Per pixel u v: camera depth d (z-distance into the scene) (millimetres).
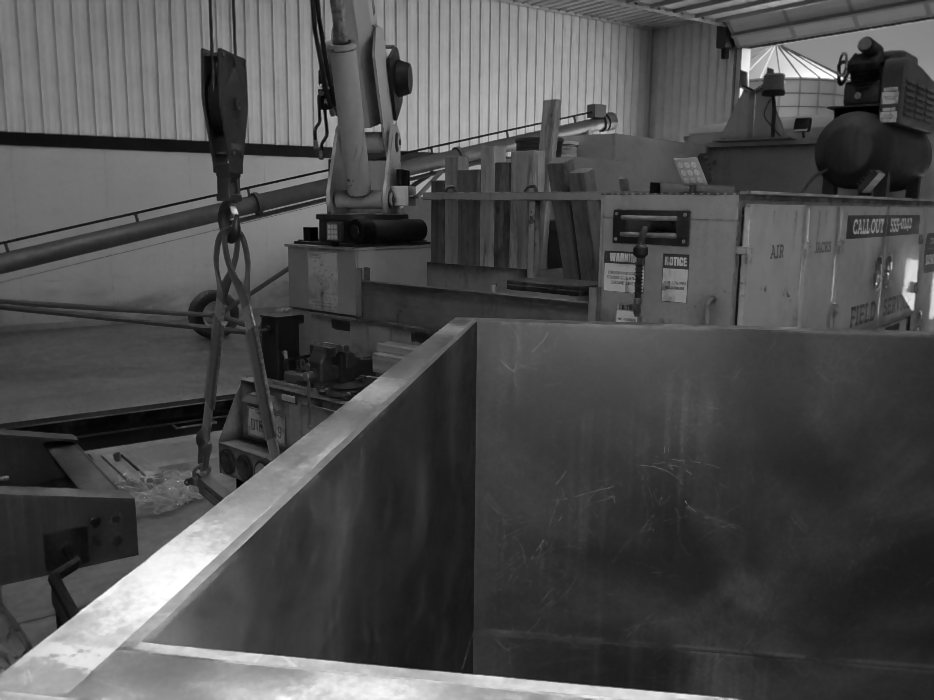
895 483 1668
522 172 3943
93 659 441
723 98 16863
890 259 4088
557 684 423
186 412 7695
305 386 3995
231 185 2613
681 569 1768
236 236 2611
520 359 1745
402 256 4260
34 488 2412
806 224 3181
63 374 8832
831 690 1761
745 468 1710
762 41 15917
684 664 1802
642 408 1722
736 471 1714
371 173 4552
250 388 4188
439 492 1374
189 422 7794
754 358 1670
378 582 988
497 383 1761
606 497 1766
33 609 3734
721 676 1794
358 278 4032
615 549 1783
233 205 2618
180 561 563
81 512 2431
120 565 4200
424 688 419
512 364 1749
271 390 4071
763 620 1759
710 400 1698
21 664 435
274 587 656
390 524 1038
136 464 5370
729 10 14920
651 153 6006
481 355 1756
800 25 15041
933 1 13175
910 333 1628
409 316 3848
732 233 2780
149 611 494
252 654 448
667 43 17882
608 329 1706
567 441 1759
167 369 9146
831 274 3438
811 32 15091
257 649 626
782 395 1674
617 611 1806
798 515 1710
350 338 4115
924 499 1665
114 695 410
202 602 533
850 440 1668
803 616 1744
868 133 4244
